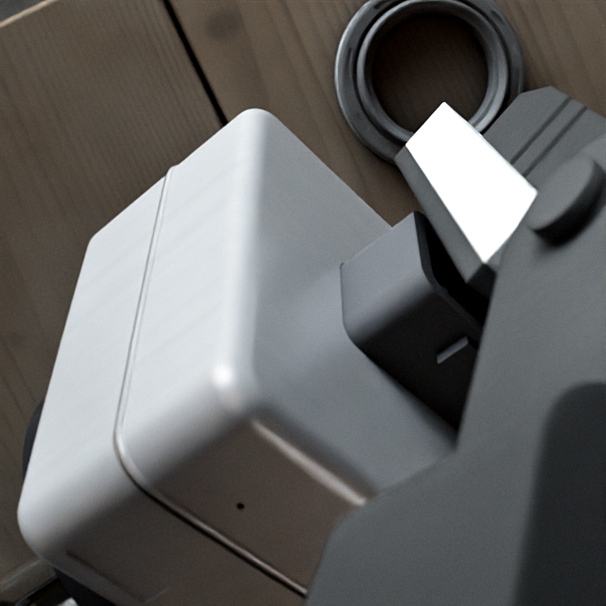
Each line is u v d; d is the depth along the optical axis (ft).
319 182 0.332
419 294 0.275
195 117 1.017
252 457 0.227
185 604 0.247
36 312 0.965
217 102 1.029
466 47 1.095
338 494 0.235
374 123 1.045
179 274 0.273
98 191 0.988
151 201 0.327
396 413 0.272
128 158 0.997
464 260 0.223
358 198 0.351
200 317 0.248
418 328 0.279
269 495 0.233
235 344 0.233
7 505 0.944
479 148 0.265
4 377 0.952
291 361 0.246
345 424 0.247
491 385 0.168
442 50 1.088
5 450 0.947
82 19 0.992
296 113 1.044
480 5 1.079
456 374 0.283
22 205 0.967
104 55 0.996
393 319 0.277
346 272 0.300
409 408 0.281
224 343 0.233
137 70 1.004
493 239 0.219
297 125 1.044
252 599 0.249
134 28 1.005
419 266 0.278
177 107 1.013
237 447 0.226
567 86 1.123
